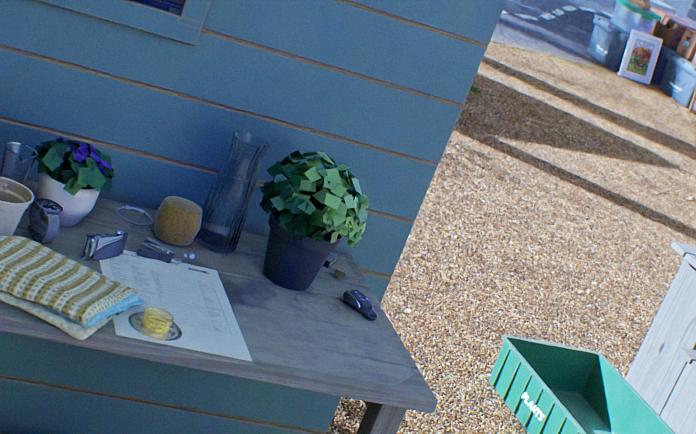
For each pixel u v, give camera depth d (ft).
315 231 7.532
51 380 8.190
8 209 6.520
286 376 6.574
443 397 14.004
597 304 18.577
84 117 7.541
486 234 19.670
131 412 8.437
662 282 20.675
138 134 7.669
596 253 20.826
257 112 7.802
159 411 8.488
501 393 14.485
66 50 7.348
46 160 6.974
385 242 8.403
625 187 25.502
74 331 6.099
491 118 26.723
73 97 7.475
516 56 34.202
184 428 8.592
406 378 7.002
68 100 7.475
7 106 7.397
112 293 6.293
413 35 7.858
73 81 7.436
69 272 6.367
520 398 14.112
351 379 6.753
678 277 15.074
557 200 22.844
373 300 7.816
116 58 7.442
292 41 7.675
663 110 34.830
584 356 15.120
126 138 7.660
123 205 7.748
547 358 14.947
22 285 6.107
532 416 13.896
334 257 8.086
